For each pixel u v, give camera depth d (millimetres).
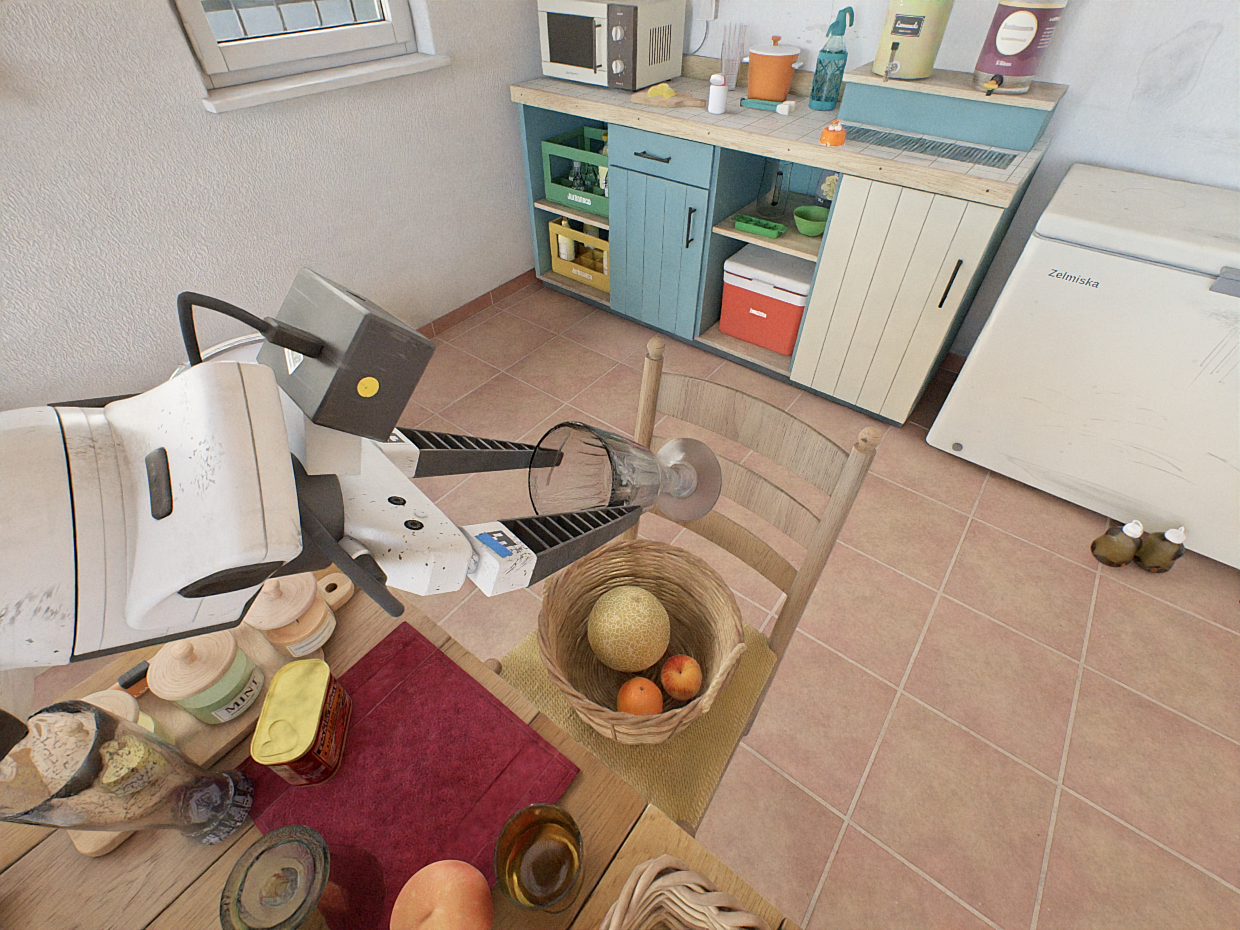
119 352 1677
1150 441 1606
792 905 1130
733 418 902
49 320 1524
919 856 1189
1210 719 1392
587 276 2752
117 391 1715
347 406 212
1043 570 1702
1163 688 1447
